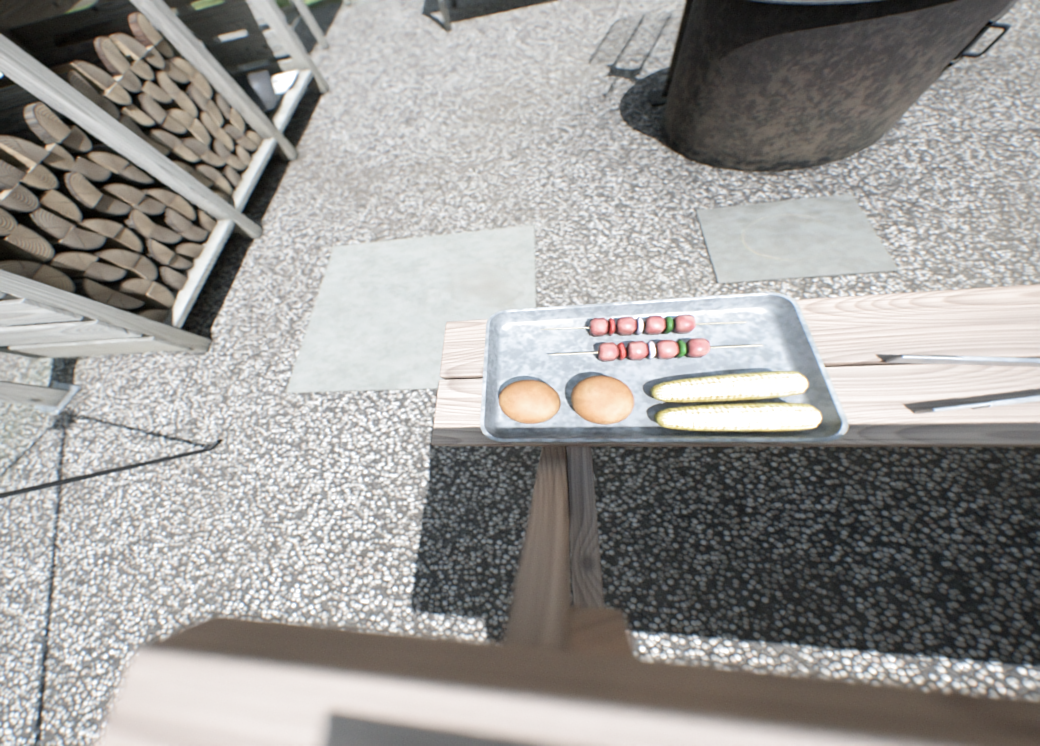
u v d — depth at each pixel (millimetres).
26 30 1211
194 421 1107
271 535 901
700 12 935
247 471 996
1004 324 425
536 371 502
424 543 829
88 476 810
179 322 1151
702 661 653
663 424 415
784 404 388
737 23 862
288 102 1721
